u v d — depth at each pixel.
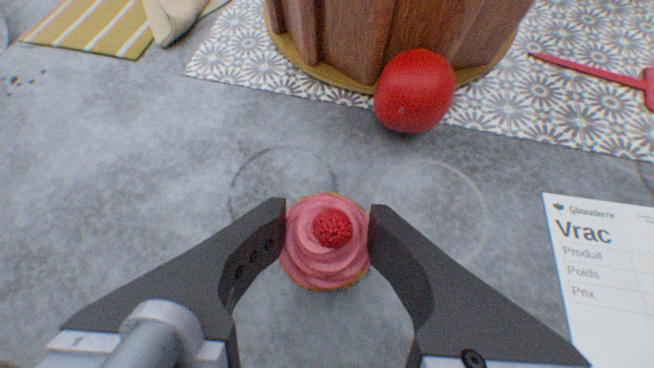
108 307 0.061
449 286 0.075
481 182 0.192
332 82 0.227
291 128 0.217
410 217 0.182
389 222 0.110
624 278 0.160
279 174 0.199
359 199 0.189
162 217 0.187
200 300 0.065
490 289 0.075
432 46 0.185
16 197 0.197
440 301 0.070
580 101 0.220
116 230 0.184
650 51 0.243
